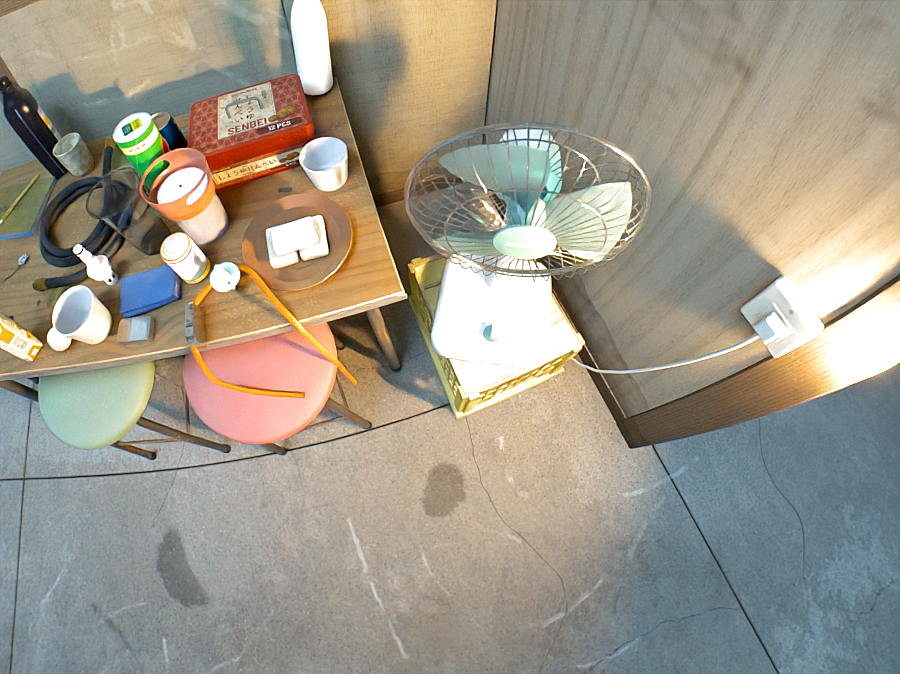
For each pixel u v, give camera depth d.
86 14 0.585
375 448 0.771
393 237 1.213
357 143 1.075
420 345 0.966
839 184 0.283
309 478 0.709
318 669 0.388
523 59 0.878
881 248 0.240
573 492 0.679
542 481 0.705
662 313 0.593
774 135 0.353
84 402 0.468
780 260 0.363
